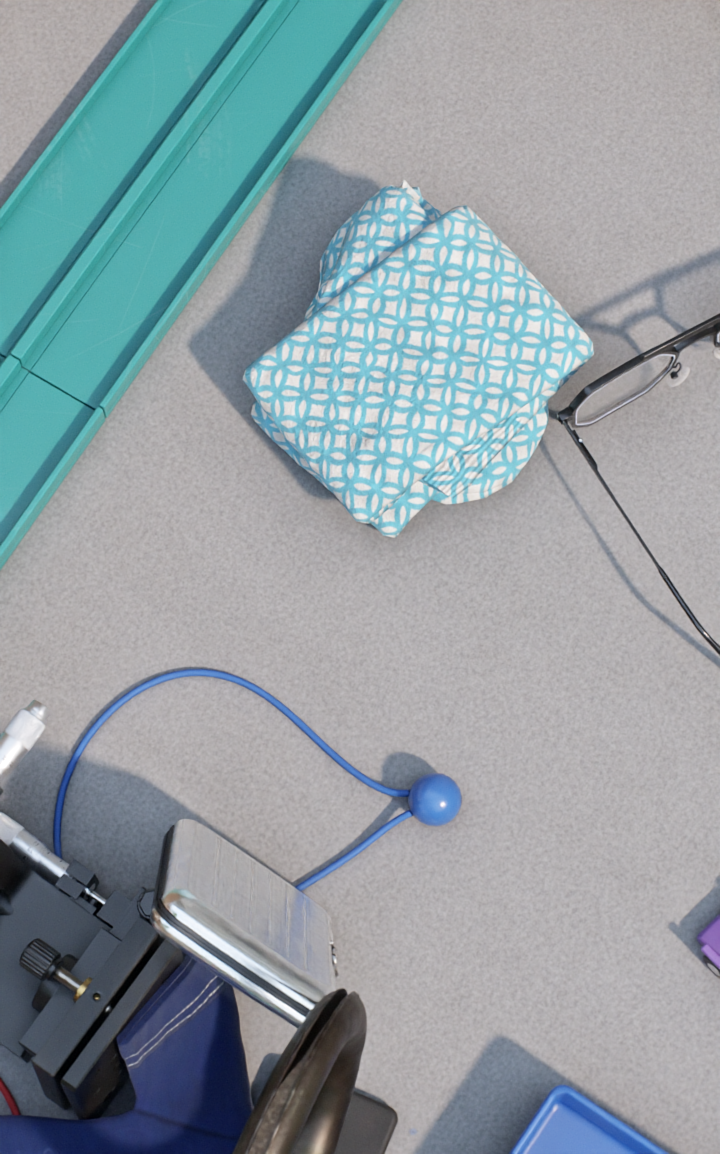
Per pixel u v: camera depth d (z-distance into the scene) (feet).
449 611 3.277
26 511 3.285
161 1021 2.928
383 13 3.551
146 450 3.357
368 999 3.099
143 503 3.331
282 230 3.472
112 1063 2.920
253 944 2.779
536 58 3.569
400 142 3.521
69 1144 2.955
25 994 3.032
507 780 3.197
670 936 3.125
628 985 3.104
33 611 3.278
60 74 3.562
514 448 3.281
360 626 3.270
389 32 3.584
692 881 3.150
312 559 3.302
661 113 3.537
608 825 3.176
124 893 3.147
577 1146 3.025
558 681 3.243
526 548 3.307
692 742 3.214
